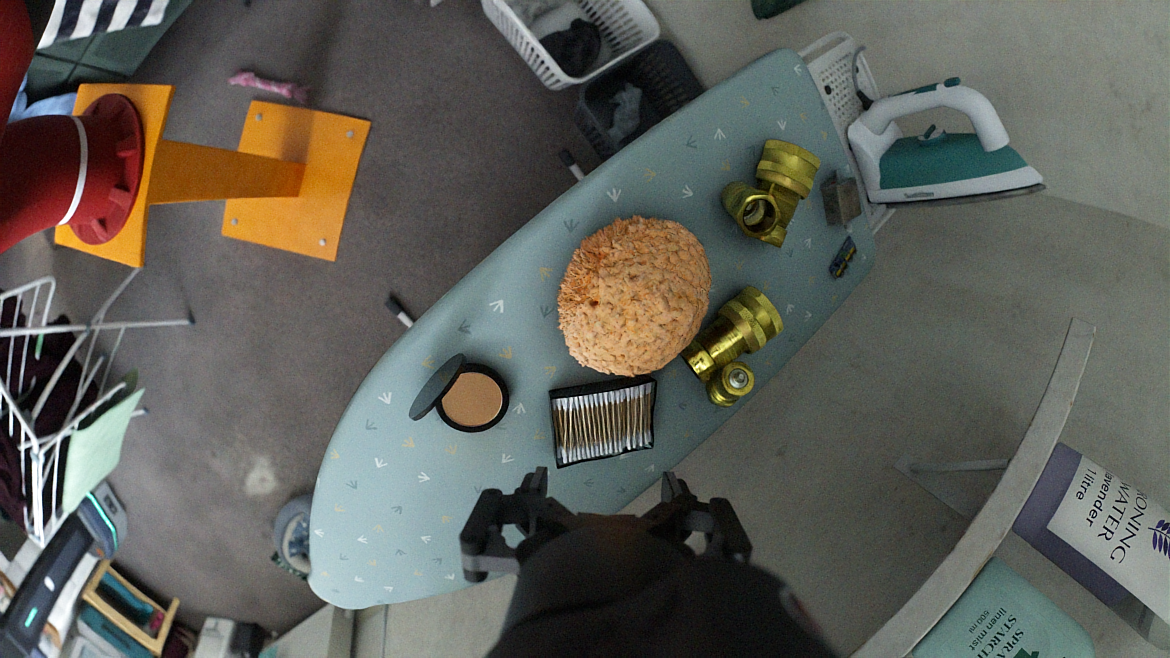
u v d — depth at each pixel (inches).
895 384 15.13
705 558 3.33
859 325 18.97
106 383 30.61
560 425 15.47
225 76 27.54
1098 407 6.31
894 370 15.64
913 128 20.38
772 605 2.62
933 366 14.12
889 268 19.94
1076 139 8.48
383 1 31.40
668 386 17.31
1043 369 9.39
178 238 31.54
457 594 22.32
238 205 33.44
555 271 14.15
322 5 28.95
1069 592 3.97
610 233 12.38
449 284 45.42
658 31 33.22
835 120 16.59
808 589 11.60
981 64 11.89
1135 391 4.81
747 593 2.76
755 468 17.43
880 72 19.40
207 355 37.18
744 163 14.95
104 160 7.56
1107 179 7.46
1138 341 5.23
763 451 17.84
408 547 16.14
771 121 14.67
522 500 8.04
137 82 21.33
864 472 13.51
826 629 9.94
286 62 30.18
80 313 26.08
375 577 16.19
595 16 37.75
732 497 17.07
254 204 34.21
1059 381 4.71
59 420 18.51
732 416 20.75
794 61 13.99
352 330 43.32
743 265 16.50
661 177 14.14
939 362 13.99
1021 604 3.78
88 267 25.40
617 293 11.30
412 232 42.15
